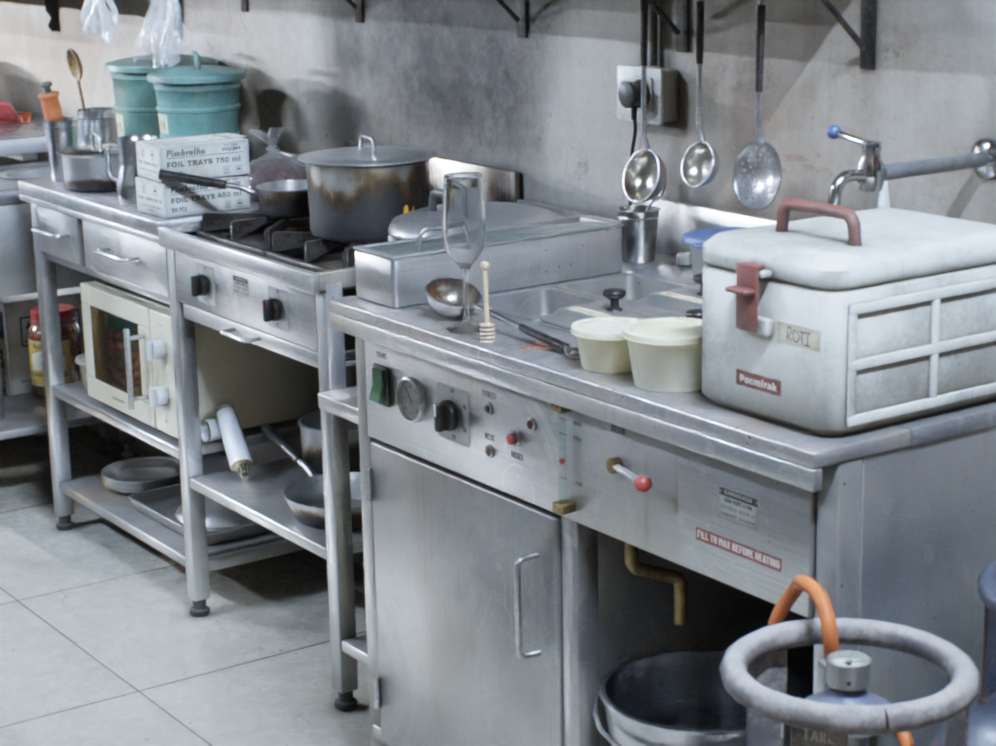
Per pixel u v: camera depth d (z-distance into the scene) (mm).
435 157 3785
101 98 5071
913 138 2783
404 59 3850
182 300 3873
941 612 2307
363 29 3959
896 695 2290
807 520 2210
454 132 3744
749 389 2264
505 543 2735
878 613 2246
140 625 4022
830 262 2143
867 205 2877
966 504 2297
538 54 3485
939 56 2720
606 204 3390
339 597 3530
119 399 4235
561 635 2664
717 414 2291
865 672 1855
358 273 2953
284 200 3782
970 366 2275
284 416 4142
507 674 2783
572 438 2561
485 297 2653
